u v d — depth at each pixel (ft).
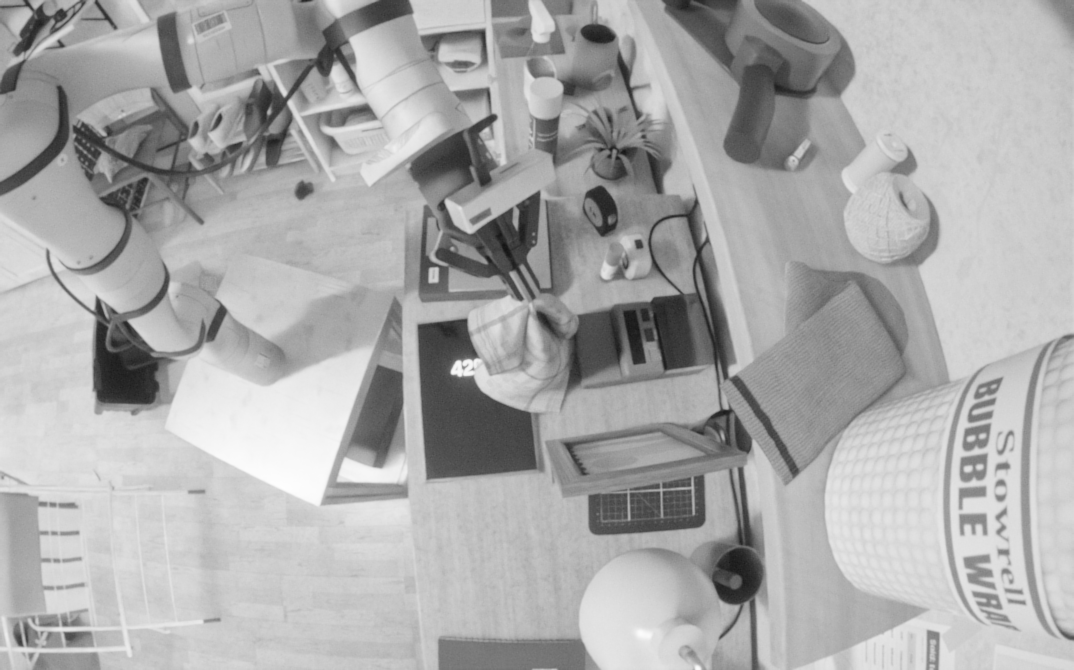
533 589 1.956
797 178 1.007
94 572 4.449
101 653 4.115
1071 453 0.271
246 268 2.987
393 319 3.022
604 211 2.240
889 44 0.838
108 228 1.002
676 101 1.071
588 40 2.965
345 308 2.897
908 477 0.569
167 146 5.446
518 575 1.974
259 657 4.321
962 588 0.422
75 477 4.806
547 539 2.018
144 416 5.081
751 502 2.068
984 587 0.379
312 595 4.565
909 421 0.626
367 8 0.963
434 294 2.231
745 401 0.856
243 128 4.967
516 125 3.030
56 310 5.535
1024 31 0.418
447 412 2.143
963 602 0.426
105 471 4.855
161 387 5.192
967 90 0.640
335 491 2.771
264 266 2.988
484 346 1.589
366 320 2.874
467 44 4.516
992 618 0.376
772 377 0.846
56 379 5.205
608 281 2.317
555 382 2.059
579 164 2.936
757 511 2.004
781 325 0.899
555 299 1.647
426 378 2.186
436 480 2.061
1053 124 0.437
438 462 2.082
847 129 1.070
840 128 1.069
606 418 2.164
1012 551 0.332
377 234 5.742
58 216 0.790
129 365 4.589
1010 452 0.366
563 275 2.357
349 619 4.505
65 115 0.662
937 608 0.523
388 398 4.345
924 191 0.878
